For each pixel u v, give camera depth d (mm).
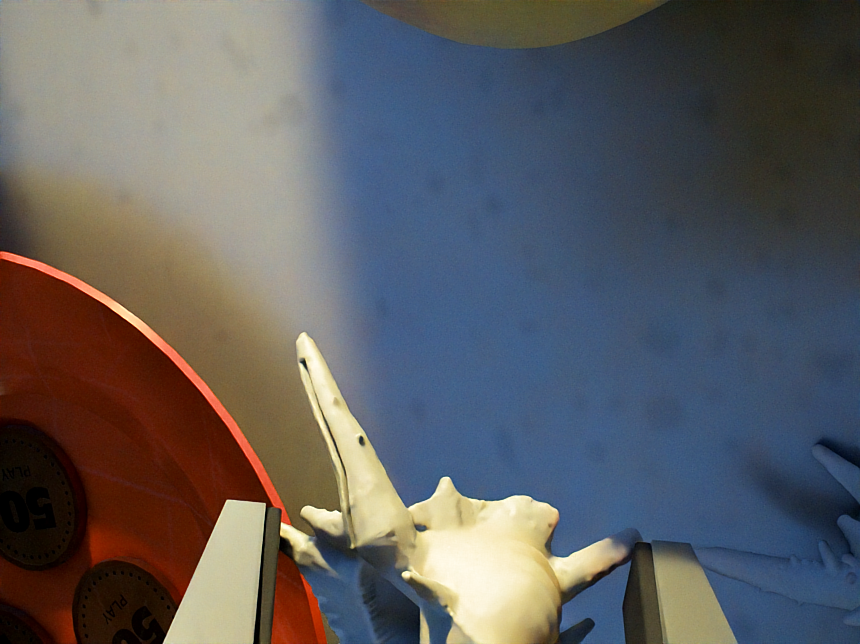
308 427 396
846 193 335
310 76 379
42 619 432
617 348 361
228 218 394
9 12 409
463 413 378
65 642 431
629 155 352
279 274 391
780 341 346
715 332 351
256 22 382
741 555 342
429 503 296
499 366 373
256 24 382
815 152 336
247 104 387
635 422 362
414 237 375
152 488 411
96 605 422
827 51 331
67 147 409
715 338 351
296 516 402
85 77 404
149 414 398
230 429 382
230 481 390
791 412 347
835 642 352
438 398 380
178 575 412
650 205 352
